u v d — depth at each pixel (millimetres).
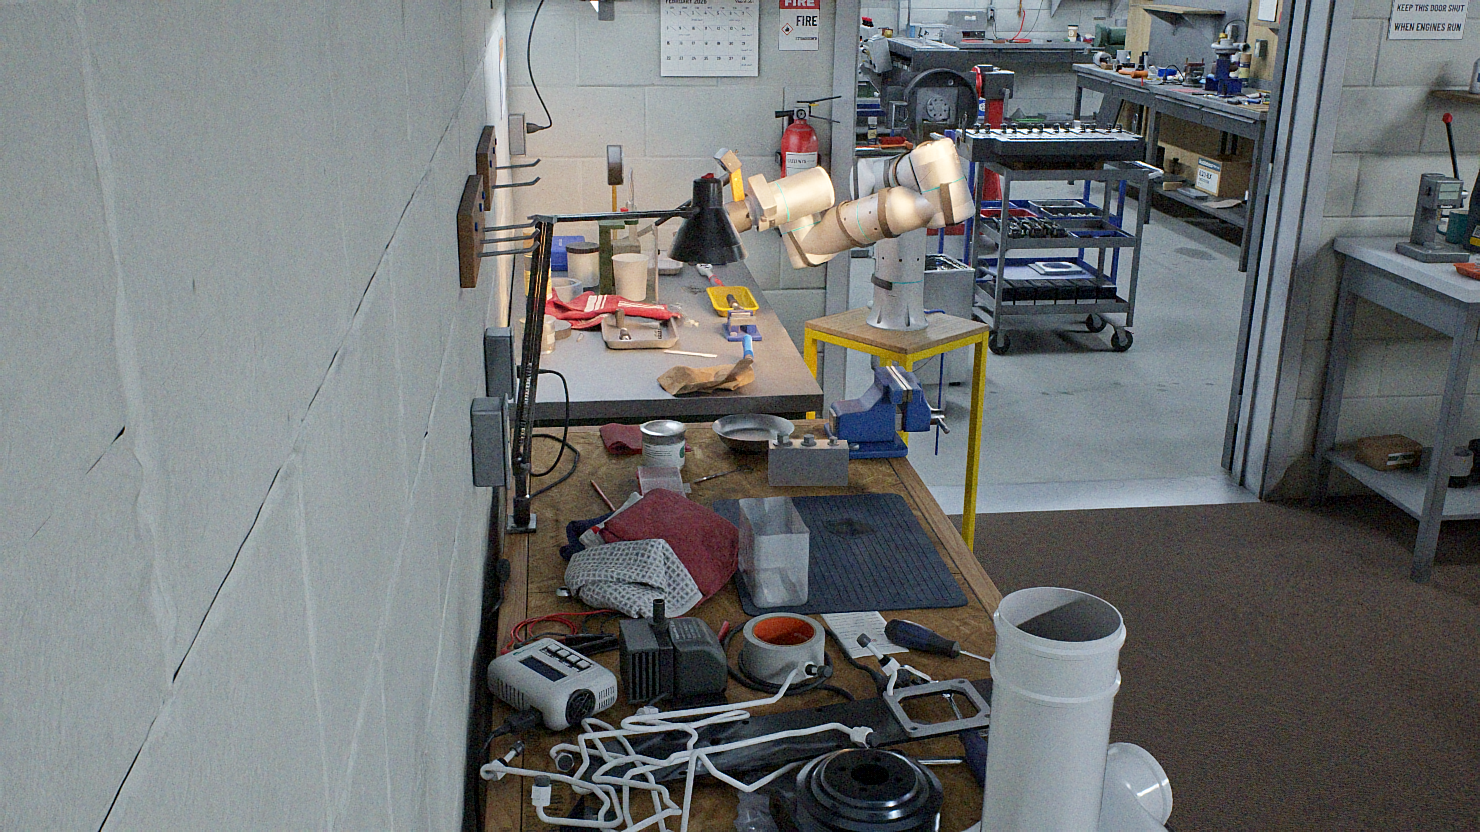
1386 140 4401
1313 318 4565
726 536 2053
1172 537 4442
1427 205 4151
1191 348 6513
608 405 2818
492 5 2903
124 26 386
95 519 347
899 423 2571
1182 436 5354
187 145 448
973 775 1542
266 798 535
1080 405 5692
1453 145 4199
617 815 1443
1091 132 6281
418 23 1266
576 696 1669
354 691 767
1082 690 997
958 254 8376
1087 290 6426
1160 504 4697
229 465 490
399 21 1102
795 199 3181
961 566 2093
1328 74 4292
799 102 4042
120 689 362
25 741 299
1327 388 4601
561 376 2304
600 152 4088
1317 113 4340
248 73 541
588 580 1925
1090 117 13262
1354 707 3469
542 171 4084
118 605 363
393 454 976
